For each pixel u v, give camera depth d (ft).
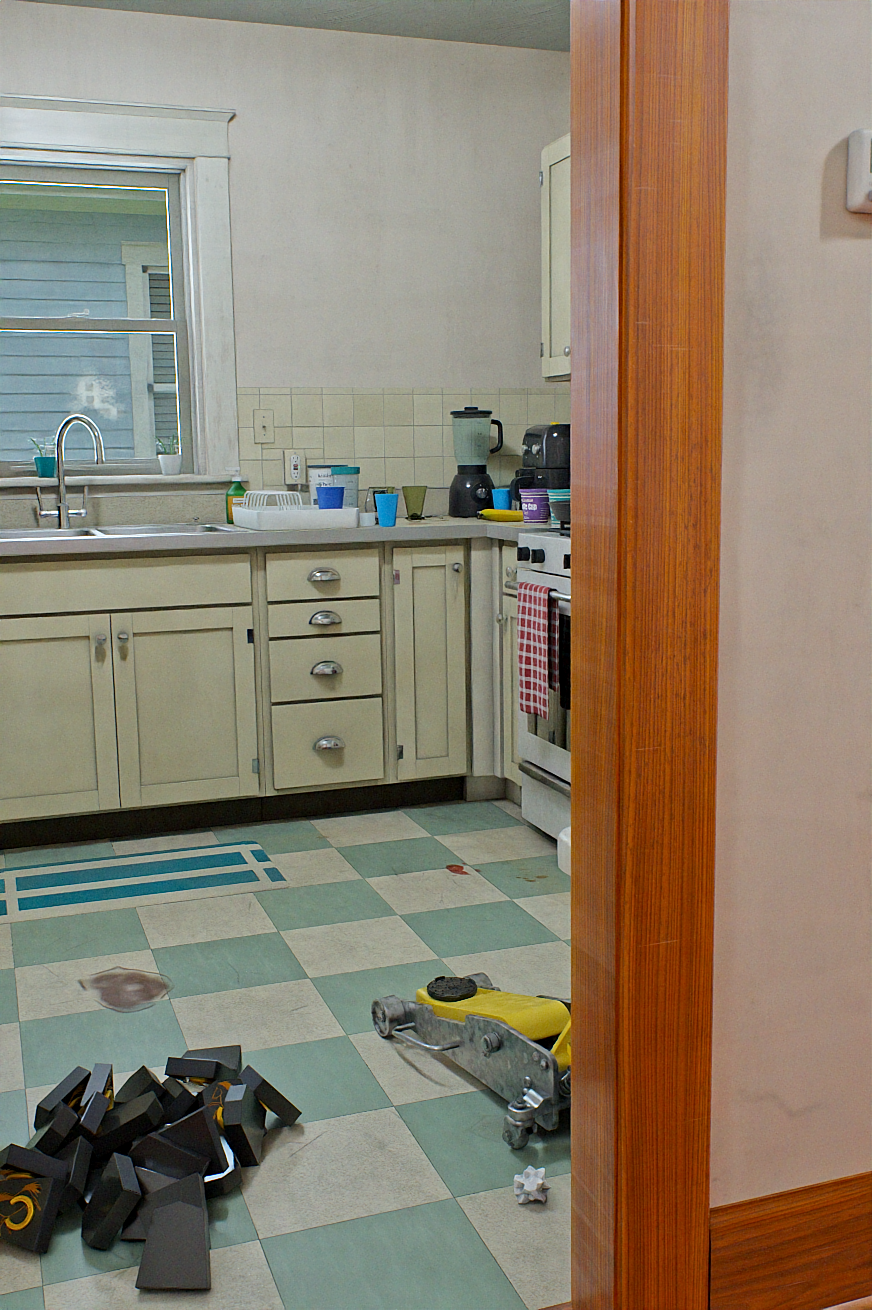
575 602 5.187
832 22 4.817
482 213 15.064
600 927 5.165
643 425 4.716
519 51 14.947
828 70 4.838
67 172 13.833
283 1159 6.948
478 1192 6.613
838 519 5.122
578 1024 5.426
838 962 5.420
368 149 14.528
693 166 4.642
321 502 13.075
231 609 12.711
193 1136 6.492
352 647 13.173
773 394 4.949
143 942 10.115
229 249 14.116
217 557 12.599
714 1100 5.307
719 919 5.194
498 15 13.839
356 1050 8.211
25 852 12.505
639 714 4.874
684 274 4.689
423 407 15.134
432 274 14.966
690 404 4.768
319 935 10.199
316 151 14.342
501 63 14.896
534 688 11.689
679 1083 5.162
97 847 12.628
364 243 14.657
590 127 4.802
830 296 4.973
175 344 14.348
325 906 10.857
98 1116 6.860
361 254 14.663
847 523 5.139
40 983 9.354
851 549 5.162
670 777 4.956
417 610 13.377
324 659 13.092
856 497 5.136
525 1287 5.847
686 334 4.724
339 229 14.543
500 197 15.109
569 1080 7.263
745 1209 5.409
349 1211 6.459
